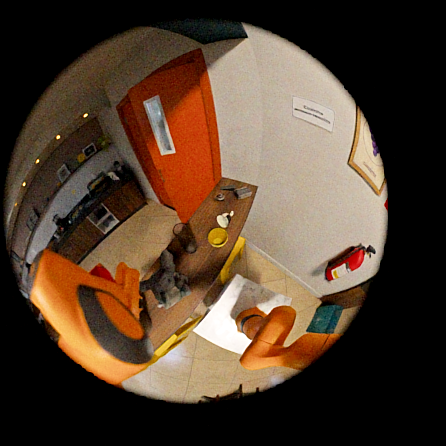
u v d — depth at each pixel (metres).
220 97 0.470
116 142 1.644
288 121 0.335
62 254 1.216
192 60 0.274
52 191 0.979
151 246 1.827
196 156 0.977
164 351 0.334
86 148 1.325
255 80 0.265
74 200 1.604
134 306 0.181
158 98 0.570
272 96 0.289
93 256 1.829
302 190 0.513
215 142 0.764
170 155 1.017
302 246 0.698
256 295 0.459
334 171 0.248
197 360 0.499
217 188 0.897
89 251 1.878
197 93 0.525
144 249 1.806
